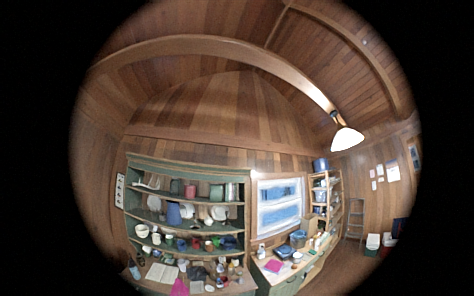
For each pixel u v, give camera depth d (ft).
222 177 2.255
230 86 5.080
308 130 6.554
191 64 3.277
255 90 5.808
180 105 3.455
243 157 3.682
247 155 3.774
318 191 3.873
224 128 3.842
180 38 0.430
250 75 6.700
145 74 1.717
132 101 1.925
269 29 3.009
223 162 3.338
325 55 2.410
